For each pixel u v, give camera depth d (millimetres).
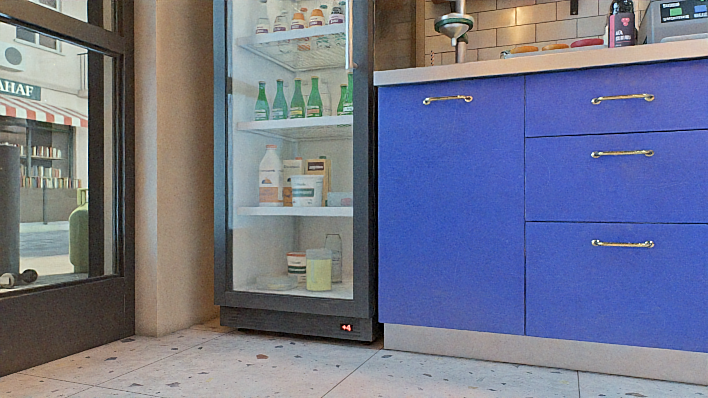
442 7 2230
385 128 1681
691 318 1372
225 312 1941
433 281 1624
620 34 1578
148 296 1917
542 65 1468
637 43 1919
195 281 2101
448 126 1606
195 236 2101
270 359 1638
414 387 1392
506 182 1543
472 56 2183
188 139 2062
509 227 1540
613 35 1592
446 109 1608
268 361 1618
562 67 1449
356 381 1438
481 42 2170
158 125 1910
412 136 1648
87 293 1746
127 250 1905
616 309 1437
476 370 1531
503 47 2137
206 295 2166
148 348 1764
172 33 1979
